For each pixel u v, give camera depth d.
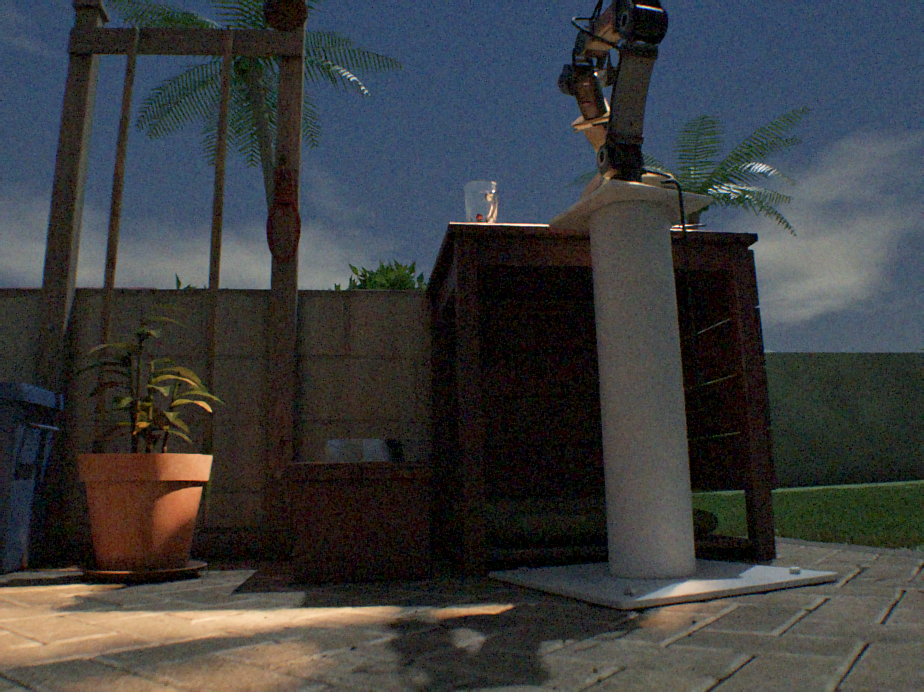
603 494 2.102
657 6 1.383
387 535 1.446
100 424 1.815
